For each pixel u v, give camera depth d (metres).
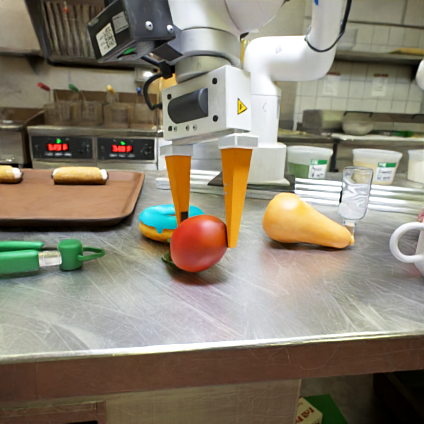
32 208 0.554
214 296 0.325
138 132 2.169
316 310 0.309
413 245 0.475
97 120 2.438
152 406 0.290
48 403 0.274
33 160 2.158
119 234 0.469
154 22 0.272
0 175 0.697
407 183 0.915
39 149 2.121
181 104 0.336
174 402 0.292
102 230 0.482
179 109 0.340
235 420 0.308
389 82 3.169
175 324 0.280
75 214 0.533
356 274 0.382
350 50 2.848
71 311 0.292
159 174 0.894
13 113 2.647
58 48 2.531
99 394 0.255
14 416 0.272
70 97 2.610
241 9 0.303
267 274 0.373
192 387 0.266
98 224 0.484
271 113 0.683
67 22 2.412
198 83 0.333
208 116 0.326
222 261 0.400
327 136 2.489
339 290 0.346
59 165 2.169
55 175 0.709
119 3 0.257
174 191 0.388
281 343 0.267
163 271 0.370
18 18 2.595
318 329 0.282
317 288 0.348
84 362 0.245
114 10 0.264
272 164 0.691
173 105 0.346
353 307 0.316
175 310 0.300
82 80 2.782
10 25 2.601
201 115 0.327
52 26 2.420
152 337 0.264
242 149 0.317
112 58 0.304
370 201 0.640
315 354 0.274
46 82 2.748
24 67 2.695
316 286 0.352
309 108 3.126
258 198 0.693
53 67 2.725
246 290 0.338
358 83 3.125
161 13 0.276
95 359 0.245
